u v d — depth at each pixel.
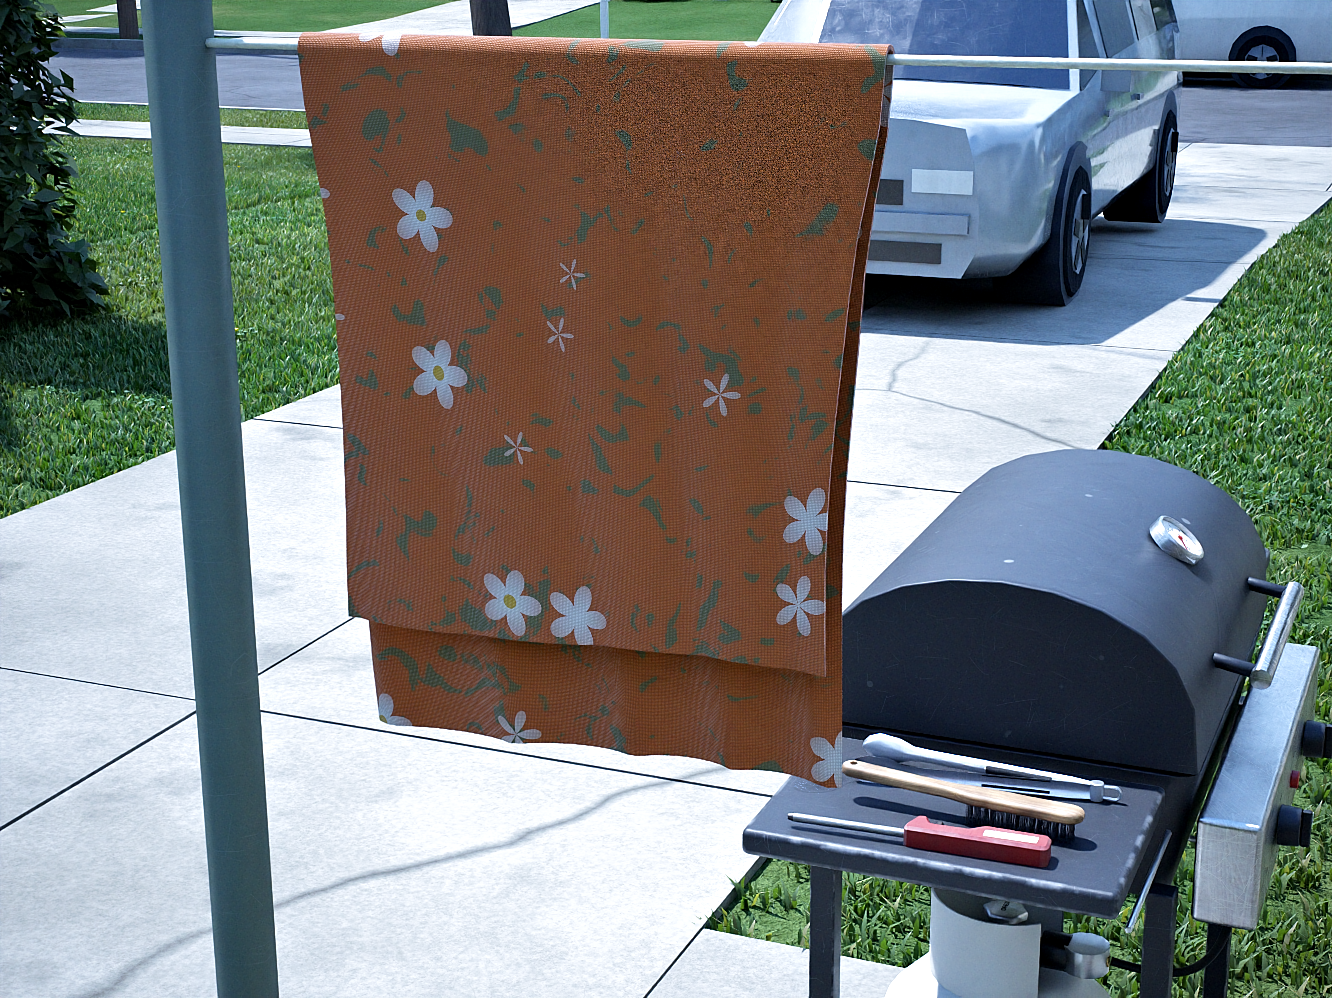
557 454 1.200
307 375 8.261
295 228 11.898
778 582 1.165
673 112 1.116
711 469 1.160
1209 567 2.532
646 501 1.182
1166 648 2.257
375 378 1.231
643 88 1.119
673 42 1.111
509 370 1.195
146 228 12.052
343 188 1.209
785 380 1.130
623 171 1.136
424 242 1.197
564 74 1.135
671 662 1.240
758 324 1.127
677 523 1.181
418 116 1.178
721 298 1.131
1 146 8.859
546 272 1.171
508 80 1.150
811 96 1.083
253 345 8.804
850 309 1.132
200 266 1.258
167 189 1.245
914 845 2.112
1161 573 2.421
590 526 1.203
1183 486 2.727
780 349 1.127
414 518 1.247
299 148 18.291
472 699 1.304
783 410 1.135
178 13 1.214
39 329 9.166
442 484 1.236
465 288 1.192
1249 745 2.463
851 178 1.086
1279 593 2.625
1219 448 7.073
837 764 1.210
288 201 13.101
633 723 1.256
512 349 1.191
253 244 11.447
